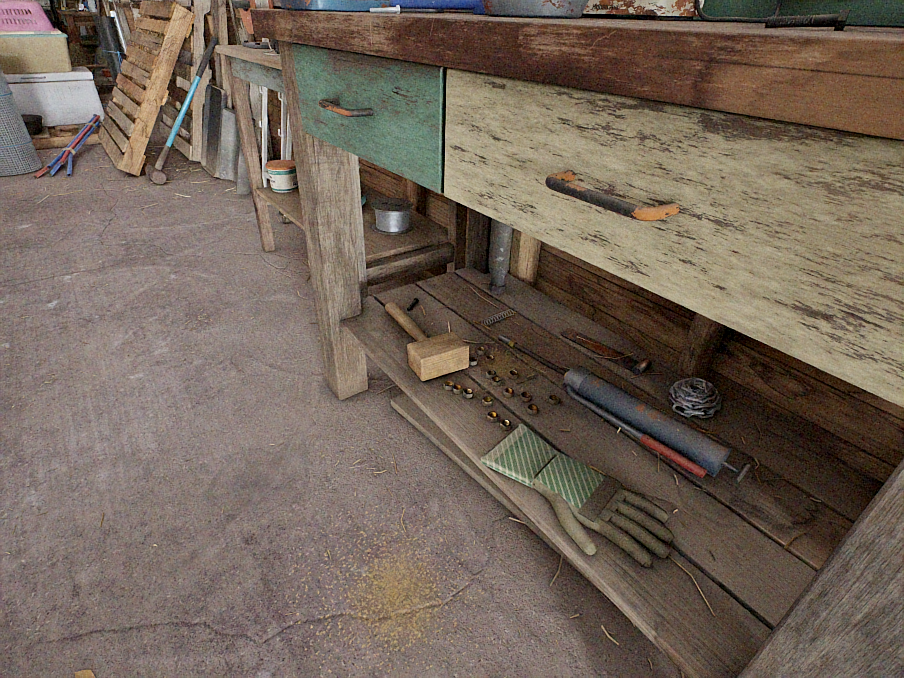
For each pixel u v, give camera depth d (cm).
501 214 57.3
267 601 89.9
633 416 90.3
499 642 84.9
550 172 49.4
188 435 123.9
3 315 168.7
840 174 30.6
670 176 39.5
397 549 99.0
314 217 108.2
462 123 57.9
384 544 99.9
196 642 83.8
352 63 74.0
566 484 78.8
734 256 37.3
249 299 181.5
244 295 183.9
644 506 76.1
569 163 47.1
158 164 293.8
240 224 242.8
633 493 77.9
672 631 62.8
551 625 87.4
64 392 136.4
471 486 112.5
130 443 121.2
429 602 90.3
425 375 102.3
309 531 102.0
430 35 53.4
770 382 108.2
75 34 724.0
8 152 295.3
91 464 115.5
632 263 44.9
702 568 70.4
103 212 252.5
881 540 35.6
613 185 44.0
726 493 81.2
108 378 141.8
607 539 73.6
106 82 571.3
